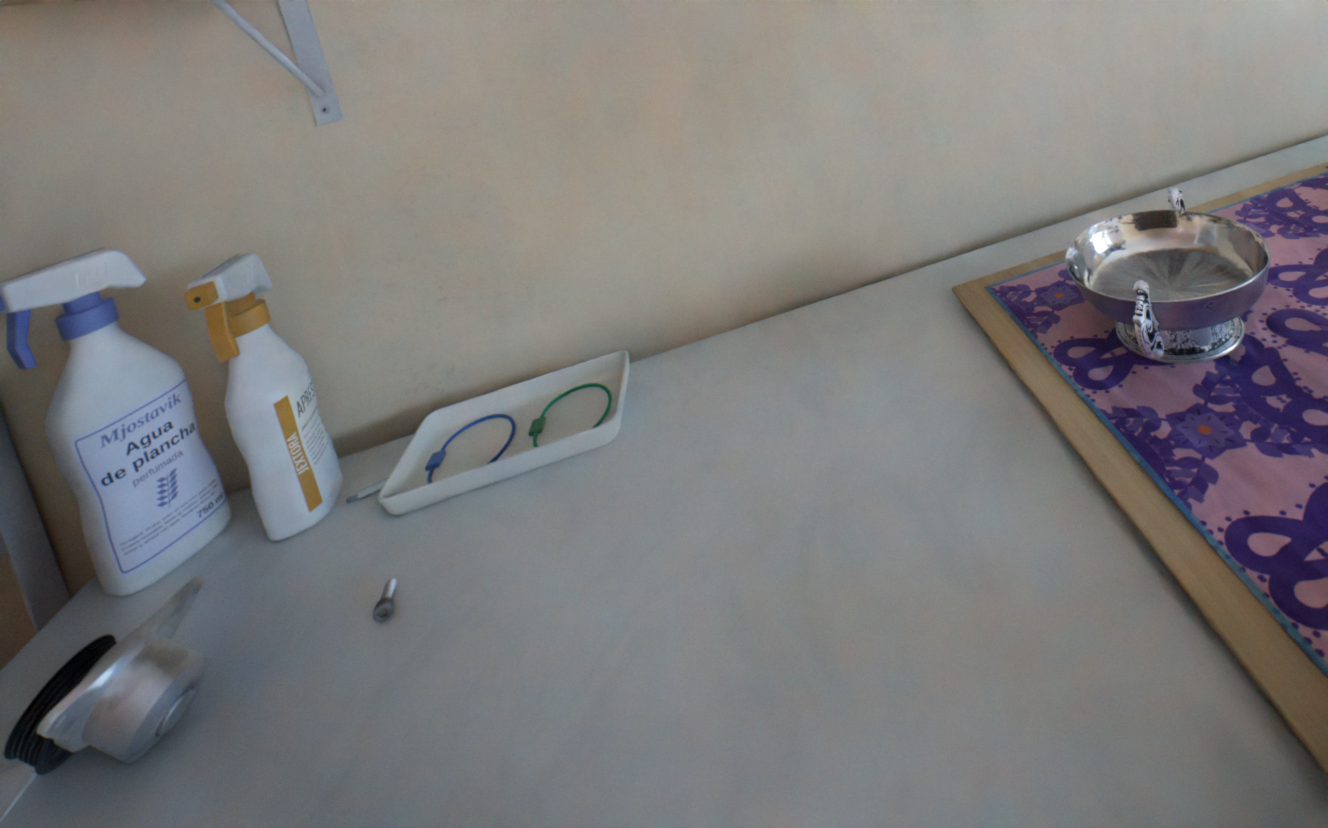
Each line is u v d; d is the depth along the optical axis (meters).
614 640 0.448
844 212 0.834
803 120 0.820
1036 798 0.320
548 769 0.382
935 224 0.854
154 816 0.408
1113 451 0.481
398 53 0.744
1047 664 0.373
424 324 0.761
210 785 0.418
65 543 0.714
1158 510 0.430
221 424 0.733
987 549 0.447
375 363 0.755
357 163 0.743
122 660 0.443
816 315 0.770
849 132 0.830
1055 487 0.480
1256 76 0.918
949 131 0.851
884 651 0.400
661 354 0.768
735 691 0.399
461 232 0.763
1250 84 0.917
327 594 0.544
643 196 0.794
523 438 0.674
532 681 0.434
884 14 0.830
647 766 0.372
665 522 0.533
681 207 0.802
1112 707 0.347
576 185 0.781
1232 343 0.549
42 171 0.695
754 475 0.559
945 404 0.585
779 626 0.430
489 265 0.770
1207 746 0.324
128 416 0.603
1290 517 0.405
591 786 0.369
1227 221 0.608
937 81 0.845
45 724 0.405
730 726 0.381
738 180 0.811
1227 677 0.348
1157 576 0.405
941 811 0.324
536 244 0.777
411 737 0.418
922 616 0.415
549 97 0.772
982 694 0.367
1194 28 0.900
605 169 0.785
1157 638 0.373
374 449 0.722
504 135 0.766
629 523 0.541
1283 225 0.697
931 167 0.849
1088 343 0.594
